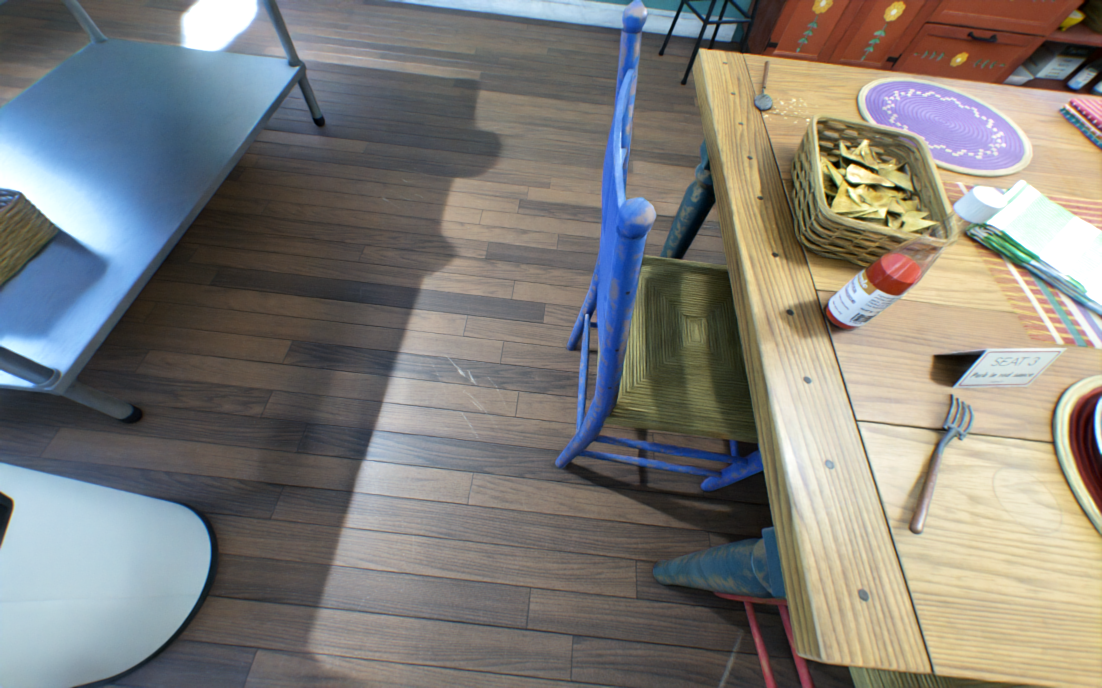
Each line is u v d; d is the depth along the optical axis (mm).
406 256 1473
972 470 419
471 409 1199
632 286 424
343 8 2378
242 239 1464
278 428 1134
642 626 958
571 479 1116
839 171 603
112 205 1177
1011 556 379
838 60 2114
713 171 685
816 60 2124
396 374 1239
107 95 1431
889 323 509
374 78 2035
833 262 556
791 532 386
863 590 357
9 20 2084
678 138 1947
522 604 964
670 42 2430
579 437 881
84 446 1077
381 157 1737
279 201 1571
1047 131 765
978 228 589
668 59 2325
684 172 1820
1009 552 381
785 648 954
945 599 358
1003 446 435
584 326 1116
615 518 1073
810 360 474
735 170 644
